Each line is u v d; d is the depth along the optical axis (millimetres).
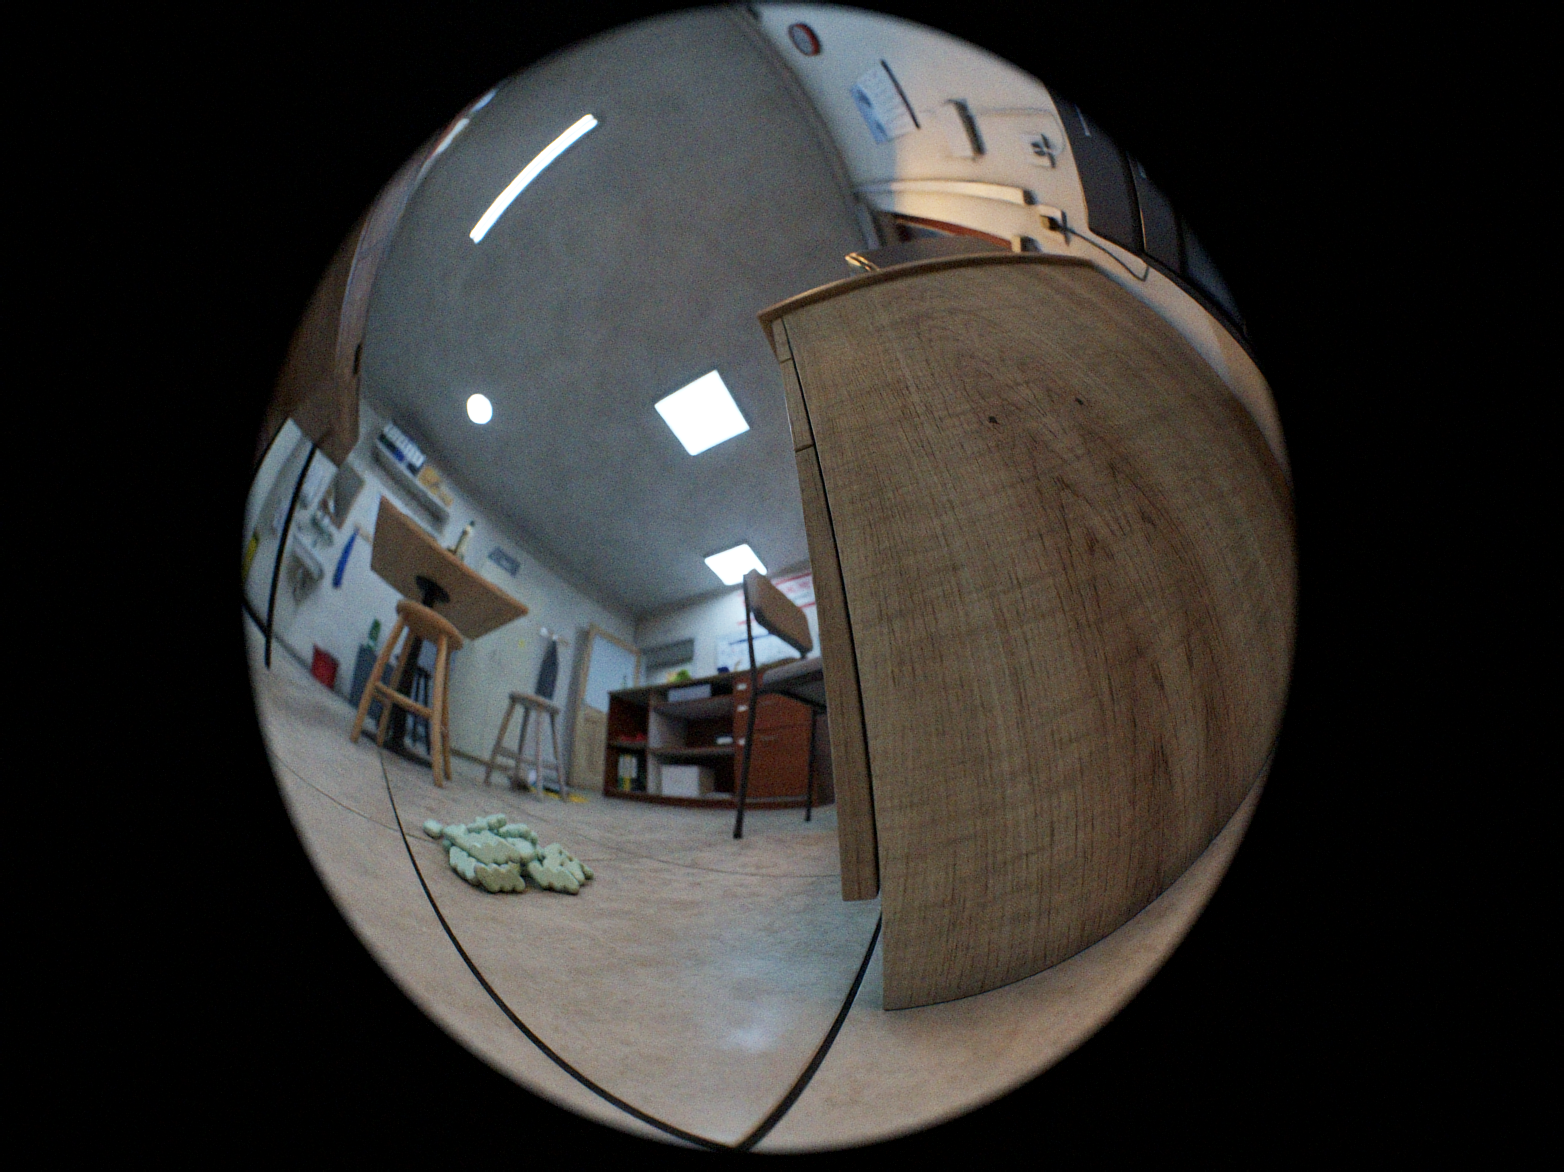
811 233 1508
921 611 170
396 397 1543
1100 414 159
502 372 1931
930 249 486
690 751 2390
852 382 288
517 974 56
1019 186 262
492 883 144
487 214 755
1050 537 151
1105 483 141
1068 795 92
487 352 1729
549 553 3897
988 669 141
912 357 274
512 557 3335
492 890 140
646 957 132
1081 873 66
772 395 2565
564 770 3228
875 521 208
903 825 125
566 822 674
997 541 166
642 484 3217
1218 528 69
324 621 812
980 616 154
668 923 203
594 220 1213
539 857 256
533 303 1568
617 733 2810
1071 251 274
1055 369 196
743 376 2410
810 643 1399
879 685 163
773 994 101
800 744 2014
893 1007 69
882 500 213
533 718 3082
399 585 910
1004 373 218
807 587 4309
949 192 526
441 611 1115
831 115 642
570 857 281
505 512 3228
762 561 4383
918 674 156
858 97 377
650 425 2687
